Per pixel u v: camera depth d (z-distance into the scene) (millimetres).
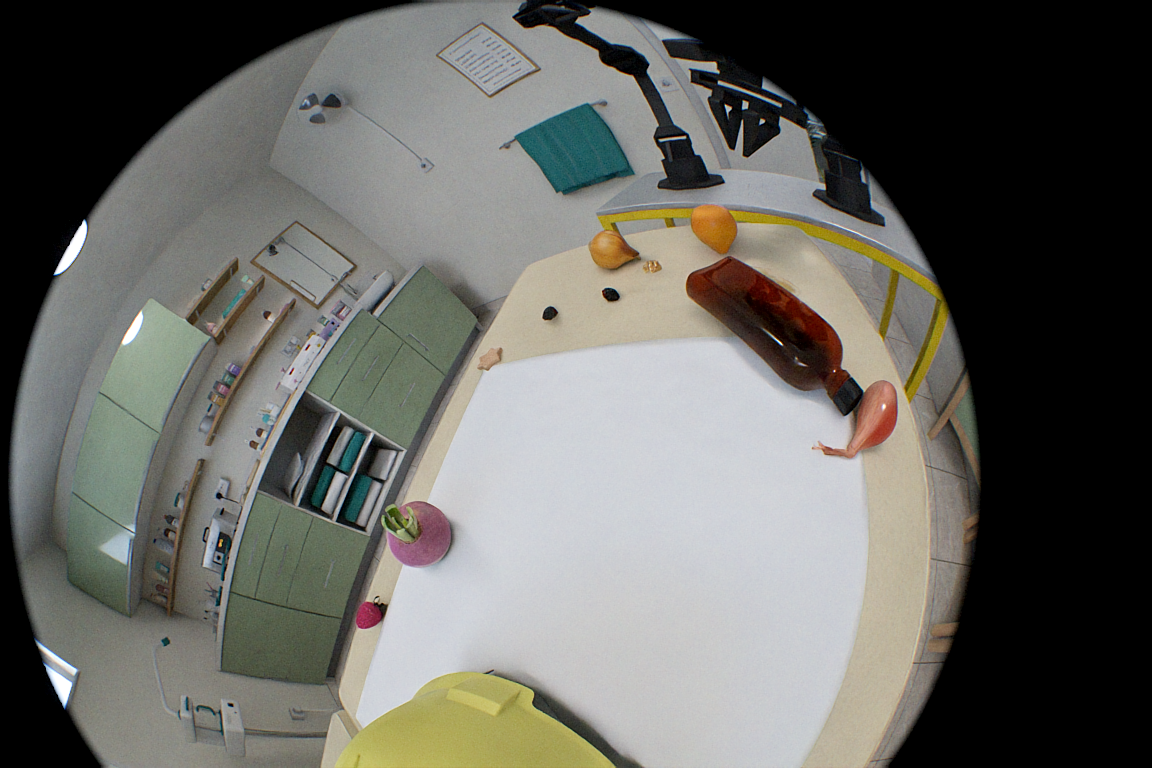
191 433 1027
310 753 731
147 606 677
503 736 116
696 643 139
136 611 553
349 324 1305
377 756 93
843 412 94
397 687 279
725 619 133
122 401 466
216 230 675
